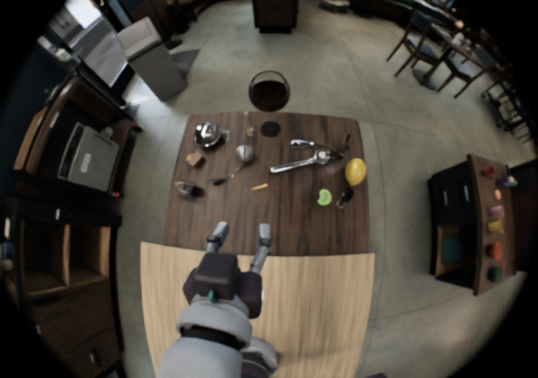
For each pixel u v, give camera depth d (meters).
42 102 0.545
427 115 1.352
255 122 0.523
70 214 0.710
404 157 1.246
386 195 1.178
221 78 1.546
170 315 0.381
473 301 0.814
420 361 0.733
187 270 0.415
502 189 0.582
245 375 0.231
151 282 0.407
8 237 0.317
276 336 0.359
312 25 1.816
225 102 1.454
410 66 1.567
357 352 0.324
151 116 1.484
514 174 0.541
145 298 0.394
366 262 0.396
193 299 0.090
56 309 0.455
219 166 0.492
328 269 0.400
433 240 1.038
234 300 0.089
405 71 1.533
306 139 0.500
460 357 0.610
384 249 1.081
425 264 1.012
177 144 1.373
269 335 0.361
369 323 0.939
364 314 0.358
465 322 0.761
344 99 1.411
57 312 0.453
